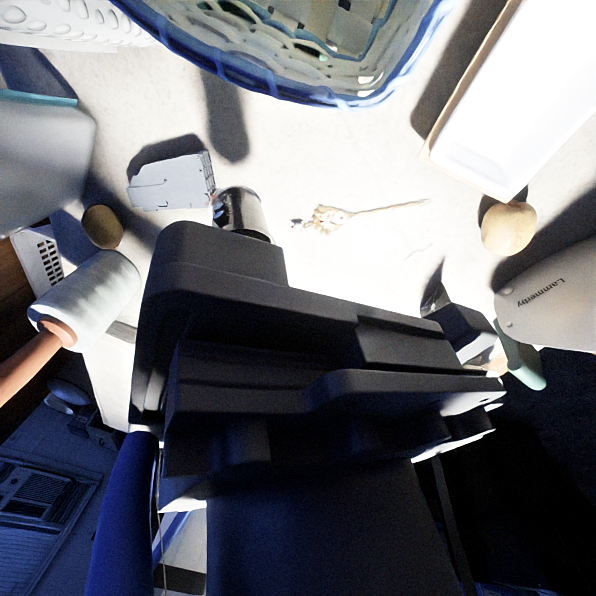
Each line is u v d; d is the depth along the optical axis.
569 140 0.222
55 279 1.275
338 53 0.199
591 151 0.225
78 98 0.253
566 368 1.404
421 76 0.209
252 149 0.267
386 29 0.170
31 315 0.297
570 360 1.358
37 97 0.214
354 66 0.179
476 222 0.280
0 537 2.098
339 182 0.277
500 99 0.192
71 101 0.243
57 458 2.499
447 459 1.831
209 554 0.054
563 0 0.159
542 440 1.924
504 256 0.299
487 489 1.437
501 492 1.367
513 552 1.235
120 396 0.609
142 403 0.053
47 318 0.289
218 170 0.285
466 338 0.072
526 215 0.233
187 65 0.225
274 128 0.252
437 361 0.051
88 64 0.234
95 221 0.302
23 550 2.086
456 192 0.264
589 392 1.502
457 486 1.667
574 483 2.181
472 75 0.178
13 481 2.198
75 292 0.305
